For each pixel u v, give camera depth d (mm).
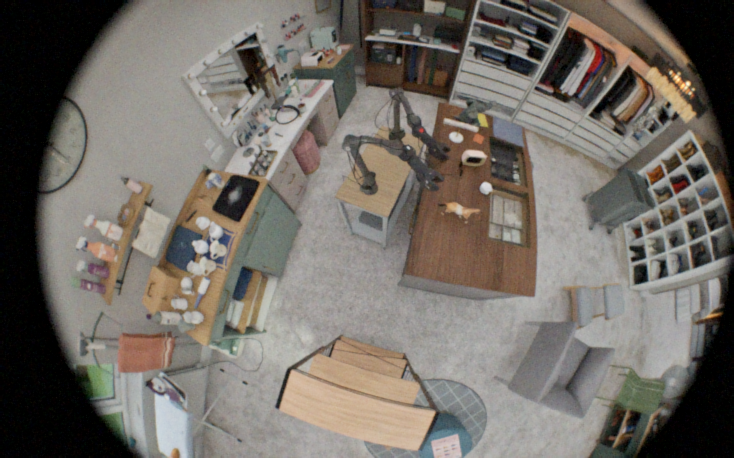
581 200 2397
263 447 1238
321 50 1960
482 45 2258
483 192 1319
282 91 1987
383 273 2018
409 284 1658
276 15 1302
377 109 2859
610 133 2163
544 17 1264
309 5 1614
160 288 900
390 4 1839
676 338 1389
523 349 1719
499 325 1826
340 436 1387
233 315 1421
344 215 1686
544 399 957
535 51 1714
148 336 745
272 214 1556
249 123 1612
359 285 1971
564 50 1501
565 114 2317
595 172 2631
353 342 1729
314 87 1925
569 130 2561
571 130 2508
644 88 1236
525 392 1112
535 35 1561
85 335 360
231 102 1347
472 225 1243
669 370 717
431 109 2892
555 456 1085
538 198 2372
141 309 864
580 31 1389
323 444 1334
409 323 1847
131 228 693
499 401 1517
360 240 2134
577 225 2246
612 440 855
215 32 869
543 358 1222
